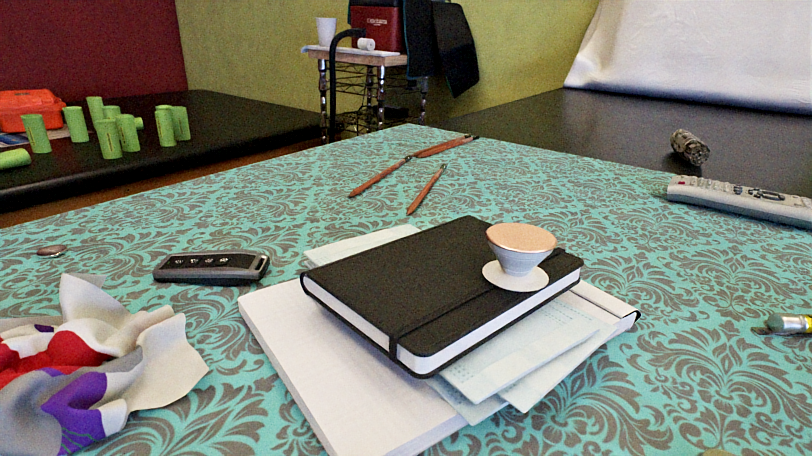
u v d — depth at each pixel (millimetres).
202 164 1628
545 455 205
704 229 448
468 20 1731
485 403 213
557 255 292
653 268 371
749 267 379
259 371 246
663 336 289
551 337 241
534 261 244
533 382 218
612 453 208
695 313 314
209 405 223
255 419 217
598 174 600
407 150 668
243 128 1897
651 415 229
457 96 1752
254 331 268
